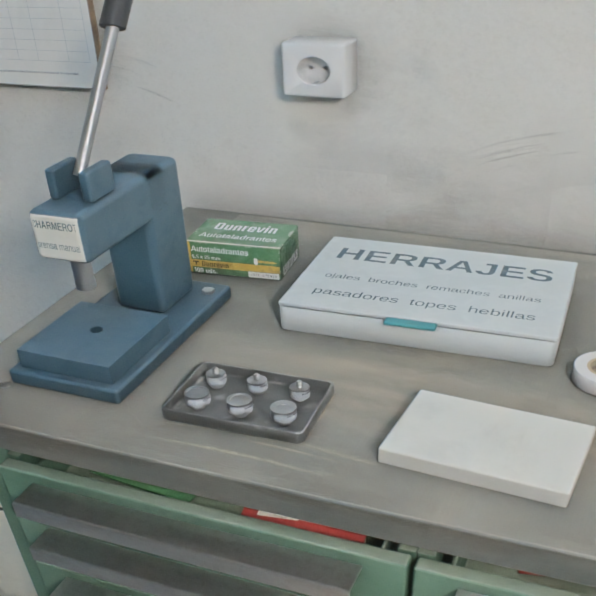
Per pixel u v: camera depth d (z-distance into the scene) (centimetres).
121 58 116.9
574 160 102.6
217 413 80.6
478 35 97.8
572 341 89.2
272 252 101.5
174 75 115.6
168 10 110.0
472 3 95.8
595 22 92.2
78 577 96.3
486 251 108.6
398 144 109.9
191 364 88.7
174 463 74.9
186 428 79.2
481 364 86.3
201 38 110.7
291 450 75.8
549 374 84.2
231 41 109.5
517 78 99.1
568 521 66.5
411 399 81.6
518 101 100.8
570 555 63.7
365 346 90.2
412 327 86.3
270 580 76.4
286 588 76.2
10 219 143.8
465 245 110.3
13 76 121.5
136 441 77.8
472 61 99.9
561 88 98.0
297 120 113.0
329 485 71.5
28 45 117.4
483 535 65.9
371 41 102.8
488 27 96.8
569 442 72.1
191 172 124.4
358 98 108.0
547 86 98.4
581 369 81.4
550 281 92.8
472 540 66.3
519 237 111.6
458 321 86.3
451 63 100.9
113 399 82.5
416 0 97.9
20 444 81.6
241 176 121.7
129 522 81.8
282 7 104.2
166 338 89.9
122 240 89.7
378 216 117.5
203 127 119.0
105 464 78.4
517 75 98.9
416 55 101.9
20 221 143.2
